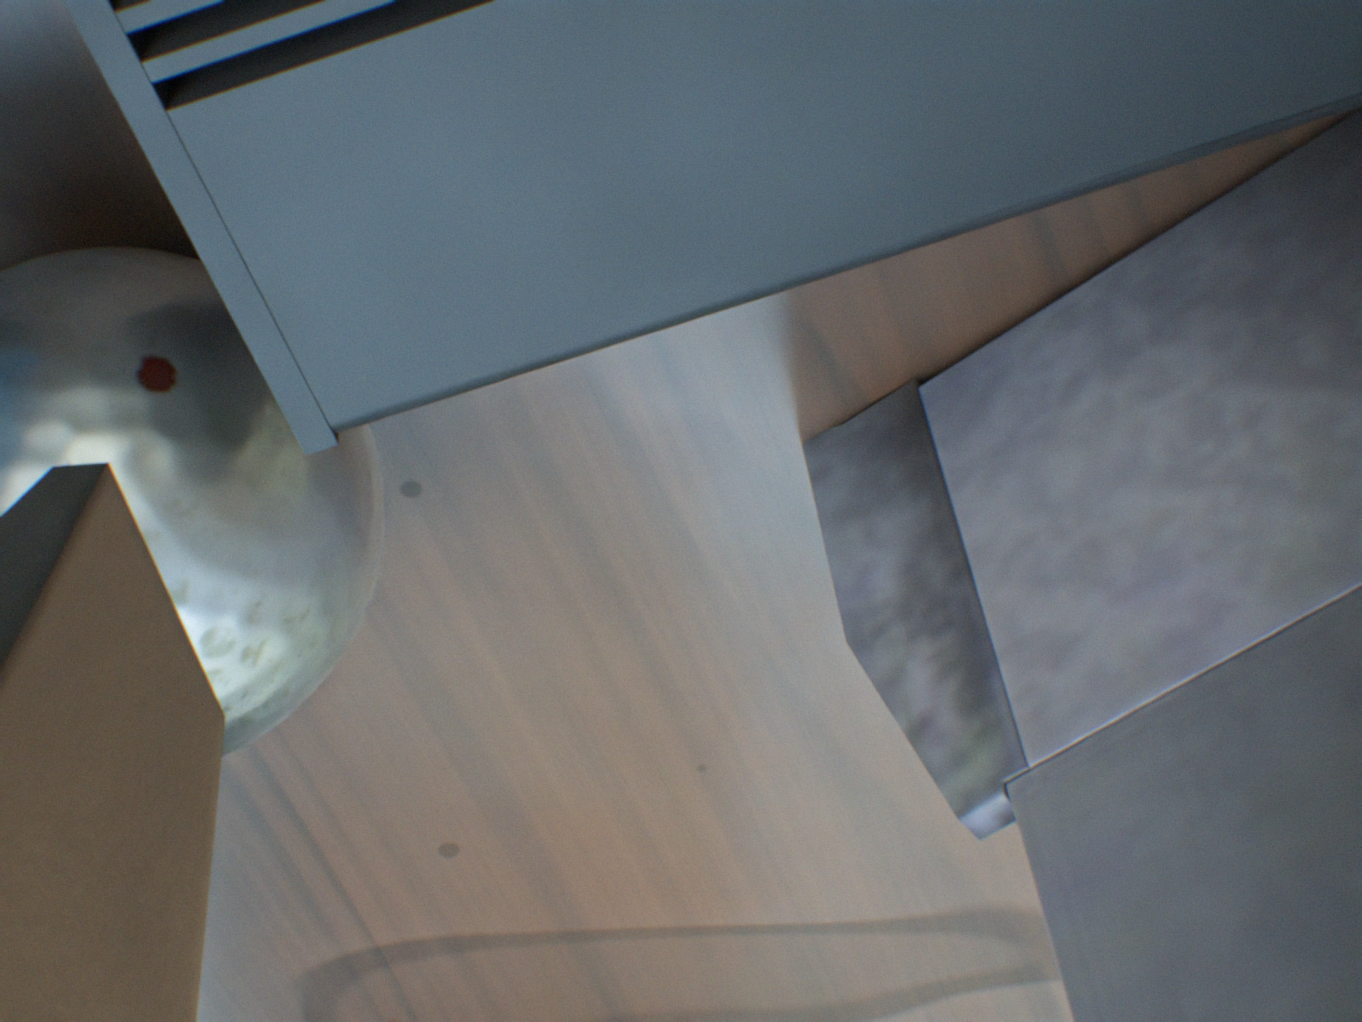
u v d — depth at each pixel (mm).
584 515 248
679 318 179
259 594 200
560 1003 293
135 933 67
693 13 164
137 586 68
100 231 224
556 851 278
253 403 201
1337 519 198
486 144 169
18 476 195
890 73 168
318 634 207
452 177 171
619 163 171
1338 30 169
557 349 180
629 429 242
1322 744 186
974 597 218
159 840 69
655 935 287
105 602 66
